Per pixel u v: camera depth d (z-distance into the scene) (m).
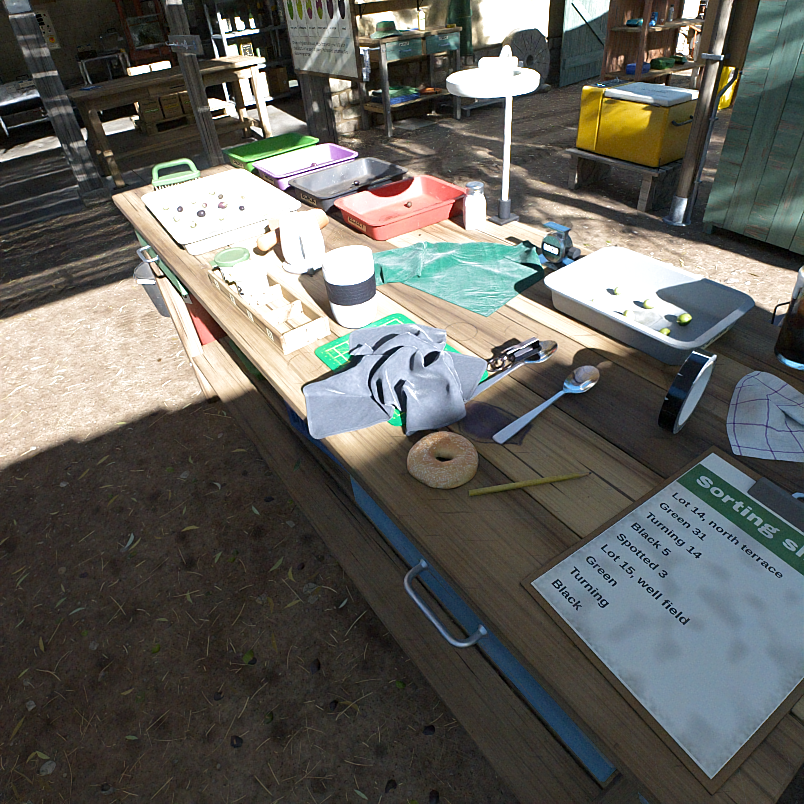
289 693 1.253
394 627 1.118
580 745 0.496
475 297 0.936
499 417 0.697
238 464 1.859
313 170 1.479
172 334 2.576
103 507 1.753
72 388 2.297
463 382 0.752
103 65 7.684
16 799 1.094
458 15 5.311
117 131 6.663
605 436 0.659
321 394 0.758
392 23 4.574
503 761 0.908
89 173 4.170
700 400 0.692
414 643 1.088
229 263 0.979
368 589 1.192
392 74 5.292
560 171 3.959
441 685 1.019
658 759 0.388
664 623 0.466
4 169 5.758
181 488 1.792
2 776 1.132
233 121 6.353
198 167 4.867
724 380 0.719
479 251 1.059
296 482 1.456
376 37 4.591
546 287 0.948
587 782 0.870
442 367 0.715
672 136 3.036
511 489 0.605
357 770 1.116
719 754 0.382
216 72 4.593
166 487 1.800
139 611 1.447
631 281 0.933
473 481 0.619
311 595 1.450
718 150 4.149
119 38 7.727
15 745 1.185
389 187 1.289
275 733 1.185
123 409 2.152
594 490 0.594
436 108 5.831
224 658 1.329
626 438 0.651
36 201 4.590
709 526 0.539
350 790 1.087
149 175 4.829
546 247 0.995
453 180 3.965
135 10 7.940
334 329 0.895
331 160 1.654
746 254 2.756
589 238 3.026
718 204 2.835
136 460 1.916
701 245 2.869
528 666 0.466
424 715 1.193
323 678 1.276
